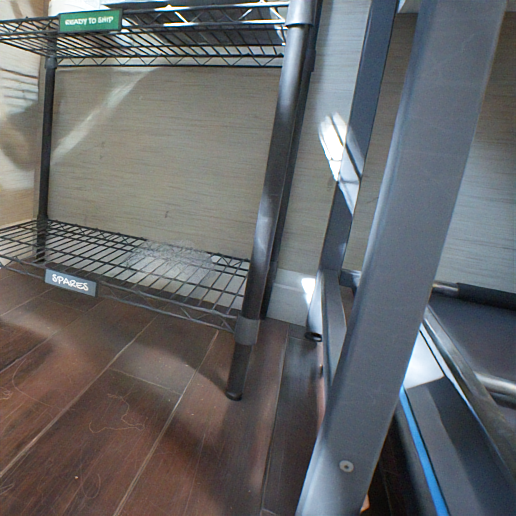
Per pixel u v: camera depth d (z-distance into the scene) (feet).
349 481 0.986
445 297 2.131
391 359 0.899
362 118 2.248
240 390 1.928
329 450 0.998
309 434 1.734
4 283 3.180
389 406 0.916
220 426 1.756
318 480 1.024
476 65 0.742
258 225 1.765
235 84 2.799
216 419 1.800
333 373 1.310
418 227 0.834
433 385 1.285
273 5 1.608
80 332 2.506
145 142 3.194
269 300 2.851
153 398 1.921
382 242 0.872
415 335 0.870
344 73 2.473
